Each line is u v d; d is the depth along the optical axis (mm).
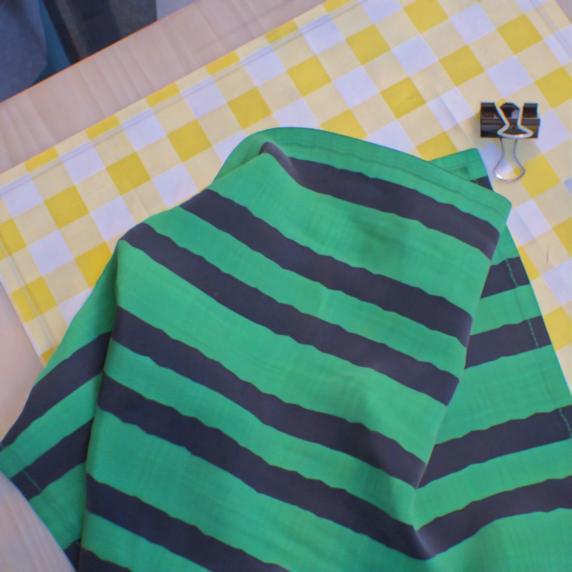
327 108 697
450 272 641
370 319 651
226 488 617
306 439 634
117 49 717
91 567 612
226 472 618
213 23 719
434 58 703
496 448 630
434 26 710
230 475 619
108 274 665
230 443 623
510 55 702
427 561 598
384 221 659
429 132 689
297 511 625
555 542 604
